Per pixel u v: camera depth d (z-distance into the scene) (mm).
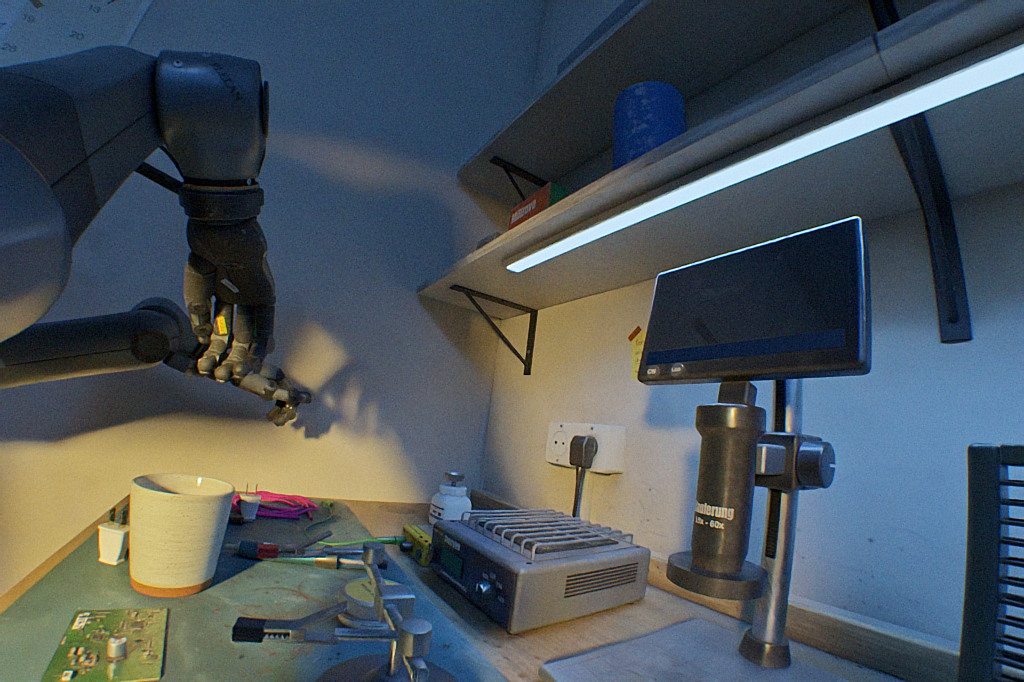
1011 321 260
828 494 360
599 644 316
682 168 354
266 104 258
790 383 308
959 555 260
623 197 420
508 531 396
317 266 778
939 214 312
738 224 429
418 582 413
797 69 459
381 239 856
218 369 336
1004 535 172
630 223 442
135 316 393
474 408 944
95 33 561
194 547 281
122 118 170
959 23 167
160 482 318
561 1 1111
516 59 1118
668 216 441
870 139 266
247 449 680
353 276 817
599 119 700
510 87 1094
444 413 903
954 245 300
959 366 288
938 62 192
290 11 765
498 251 604
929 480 291
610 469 581
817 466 250
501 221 1032
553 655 293
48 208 89
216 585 307
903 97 211
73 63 141
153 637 214
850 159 292
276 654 234
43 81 112
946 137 243
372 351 827
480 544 383
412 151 911
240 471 669
